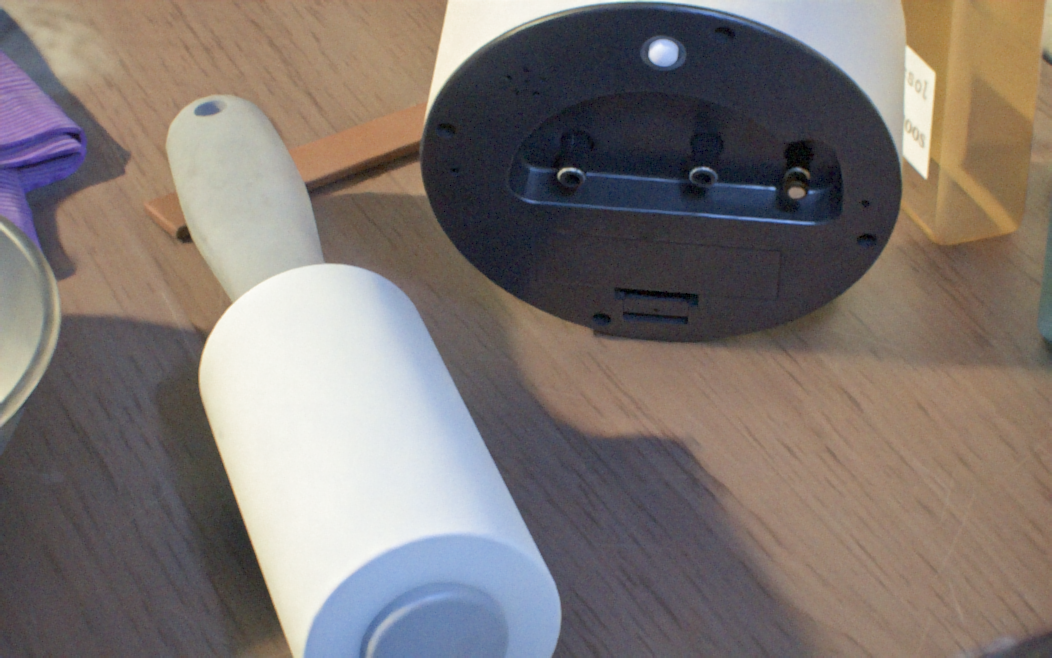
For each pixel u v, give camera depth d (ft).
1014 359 2.036
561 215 1.962
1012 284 2.130
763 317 2.023
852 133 1.858
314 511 1.630
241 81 2.442
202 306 2.109
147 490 1.898
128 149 2.332
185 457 1.933
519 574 1.612
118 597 1.792
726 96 1.845
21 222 2.178
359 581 1.577
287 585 1.627
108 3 2.588
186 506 1.881
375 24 2.541
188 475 1.913
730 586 1.800
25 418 1.976
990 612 1.772
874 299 2.112
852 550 1.832
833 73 1.815
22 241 1.908
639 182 1.962
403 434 1.665
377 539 1.580
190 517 1.870
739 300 2.011
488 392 2.003
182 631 1.761
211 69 2.463
